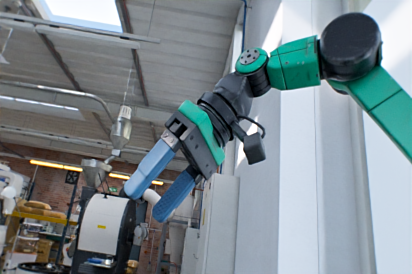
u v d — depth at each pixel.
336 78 0.258
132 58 4.521
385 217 0.680
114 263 3.109
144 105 6.006
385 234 0.674
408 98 0.228
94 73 5.093
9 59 5.078
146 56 4.413
